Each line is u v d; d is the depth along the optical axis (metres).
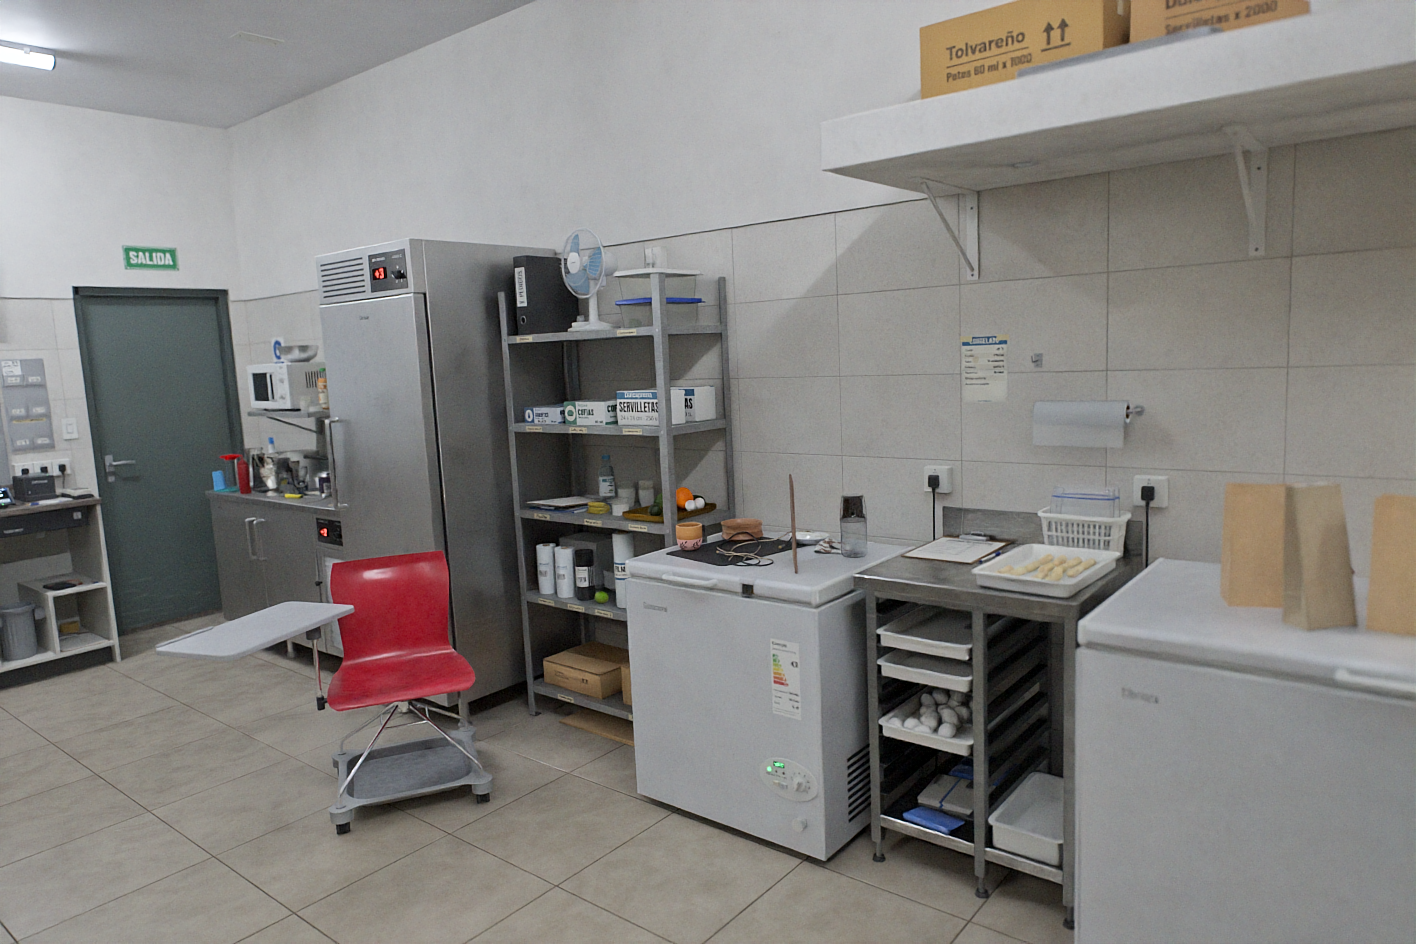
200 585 5.903
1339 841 1.751
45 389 5.130
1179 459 2.602
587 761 3.504
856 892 2.590
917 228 3.004
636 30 3.620
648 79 3.614
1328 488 1.898
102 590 4.984
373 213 4.906
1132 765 1.976
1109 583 2.432
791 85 3.217
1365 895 1.736
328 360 3.965
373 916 2.581
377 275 3.654
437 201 4.548
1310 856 1.785
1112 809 2.015
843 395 3.258
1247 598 2.052
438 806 3.203
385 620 3.422
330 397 3.994
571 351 4.080
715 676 2.868
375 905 2.634
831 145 2.388
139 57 4.421
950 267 2.951
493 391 3.837
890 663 2.619
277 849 2.965
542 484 4.066
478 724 3.909
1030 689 2.965
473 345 3.749
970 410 2.971
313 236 5.312
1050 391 2.803
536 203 4.105
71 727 4.085
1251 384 2.467
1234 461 2.516
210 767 3.605
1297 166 2.341
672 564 2.963
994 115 2.116
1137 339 2.630
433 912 2.587
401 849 2.931
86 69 4.558
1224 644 1.837
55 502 4.766
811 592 2.598
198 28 4.084
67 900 2.730
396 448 3.724
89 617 5.178
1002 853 2.482
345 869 2.829
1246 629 1.905
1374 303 2.279
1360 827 1.726
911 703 2.800
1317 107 1.956
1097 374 2.711
